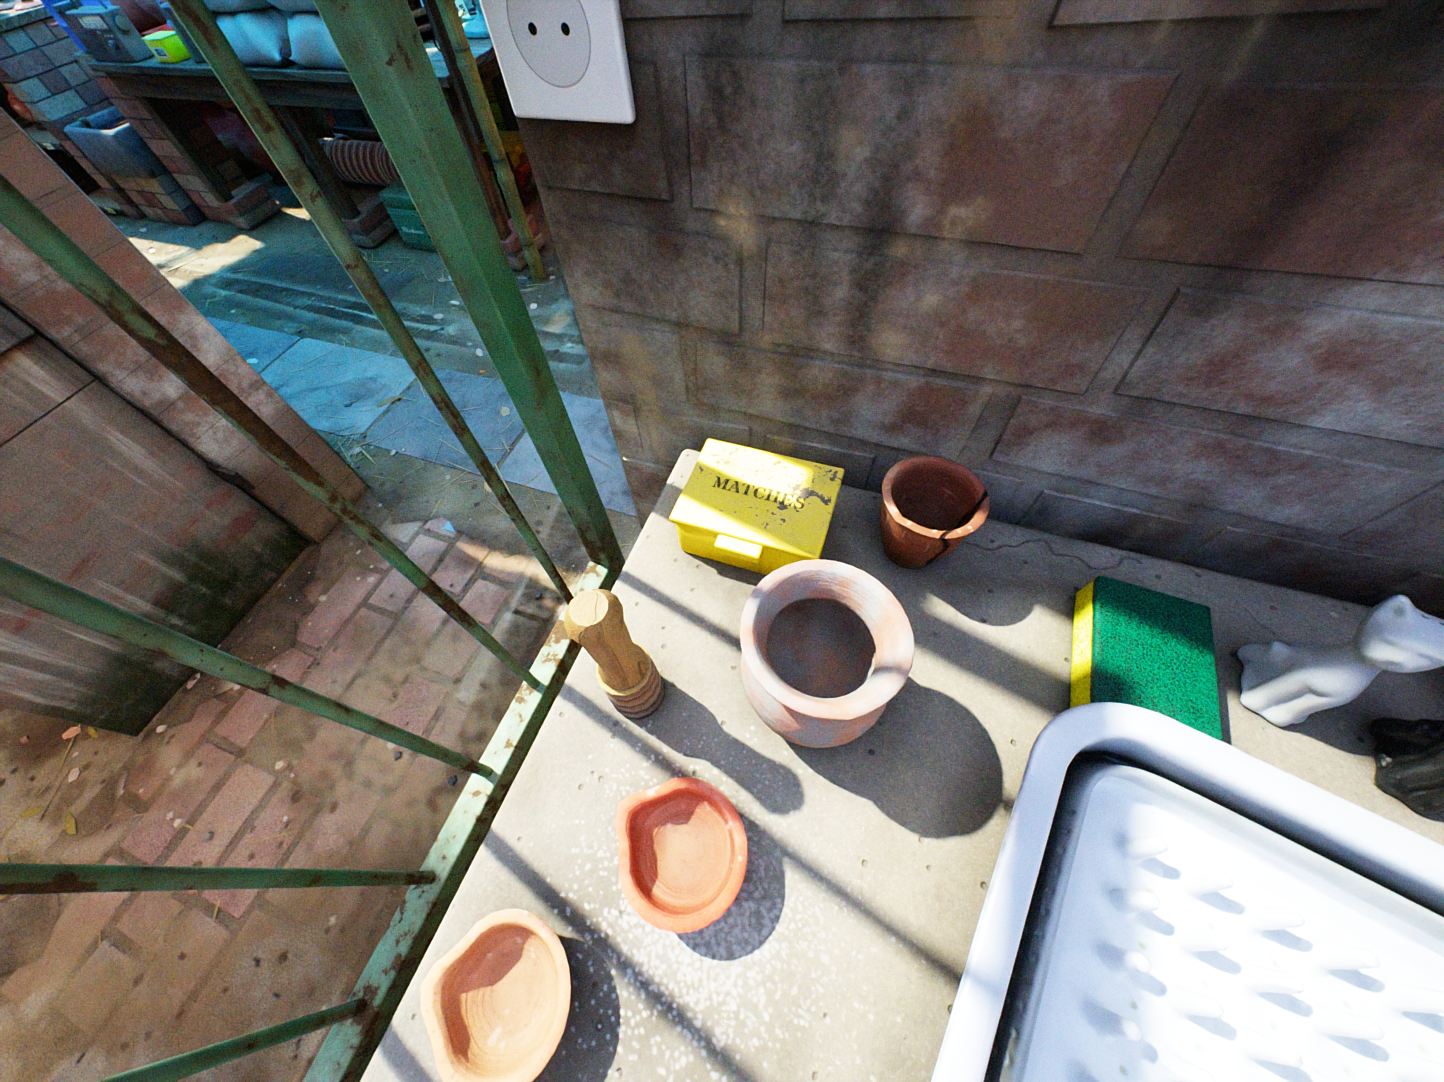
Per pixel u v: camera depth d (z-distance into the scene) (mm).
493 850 333
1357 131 218
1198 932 239
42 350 976
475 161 1973
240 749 1240
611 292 422
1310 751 327
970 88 247
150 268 1063
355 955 1002
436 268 2404
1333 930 252
